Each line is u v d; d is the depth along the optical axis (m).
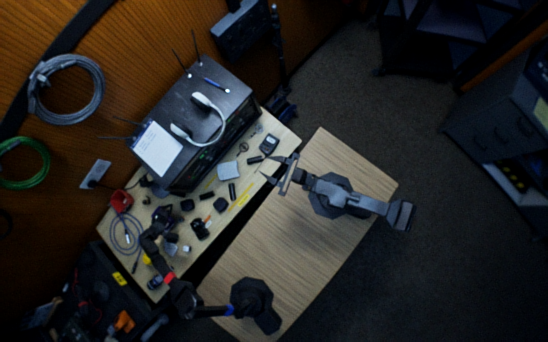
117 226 1.149
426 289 1.649
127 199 1.077
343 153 1.108
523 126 1.010
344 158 1.104
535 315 1.431
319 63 2.034
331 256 1.040
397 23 1.826
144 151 0.915
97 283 1.035
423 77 1.926
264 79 1.700
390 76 1.956
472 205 1.712
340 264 1.030
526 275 1.528
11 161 0.535
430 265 1.679
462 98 1.754
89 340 0.950
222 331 1.752
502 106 1.089
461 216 1.711
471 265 1.631
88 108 0.662
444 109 1.864
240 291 1.003
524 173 1.581
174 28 0.787
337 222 1.062
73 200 0.905
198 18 0.840
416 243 1.723
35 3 0.356
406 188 1.800
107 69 0.676
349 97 1.960
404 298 1.659
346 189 0.922
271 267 1.057
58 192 0.798
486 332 1.494
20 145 0.541
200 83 0.938
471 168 1.761
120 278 1.053
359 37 2.042
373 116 1.916
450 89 1.885
